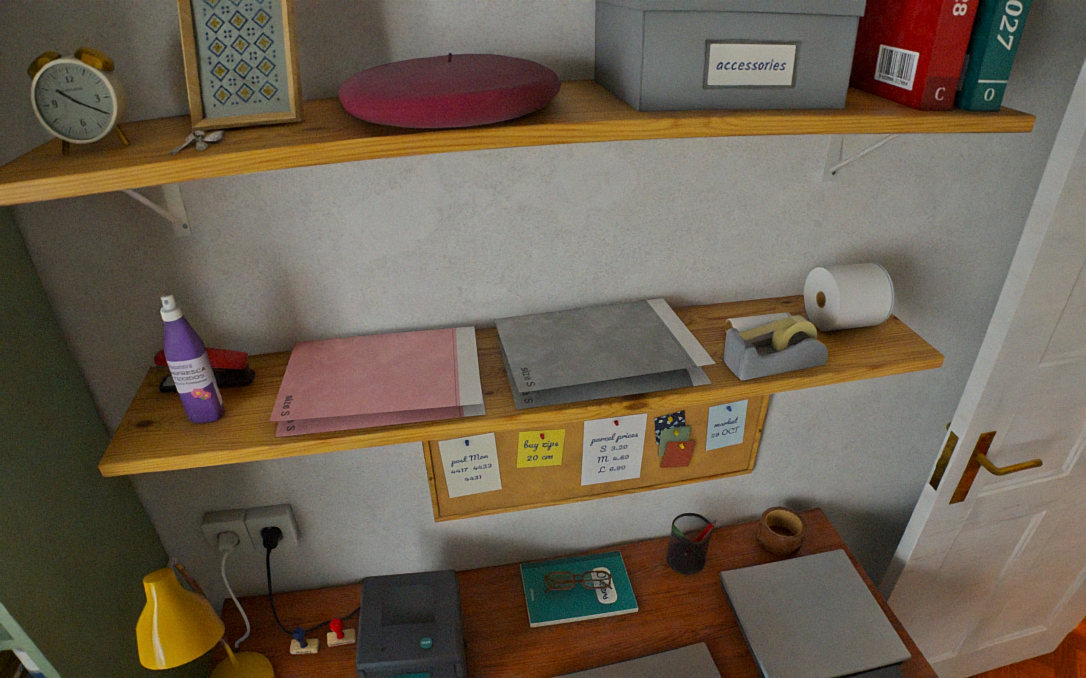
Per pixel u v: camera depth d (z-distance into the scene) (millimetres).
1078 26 955
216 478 1122
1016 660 1796
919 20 710
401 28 803
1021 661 1814
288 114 693
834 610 1152
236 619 1208
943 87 724
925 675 1065
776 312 1084
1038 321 1021
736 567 1303
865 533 1577
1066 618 1709
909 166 1041
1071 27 954
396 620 1051
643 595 1255
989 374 1067
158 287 920
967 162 1057
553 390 894
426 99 596
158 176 600
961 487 1222
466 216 956
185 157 605
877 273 989
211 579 1252
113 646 921
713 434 1263
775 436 1319
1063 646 1846
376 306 1006
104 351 955
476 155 911
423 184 919
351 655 1148
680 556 1275
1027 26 941
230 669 1091
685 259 1061
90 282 894
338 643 1157
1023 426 1182
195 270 919
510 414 867
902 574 1358
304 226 918
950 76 718
